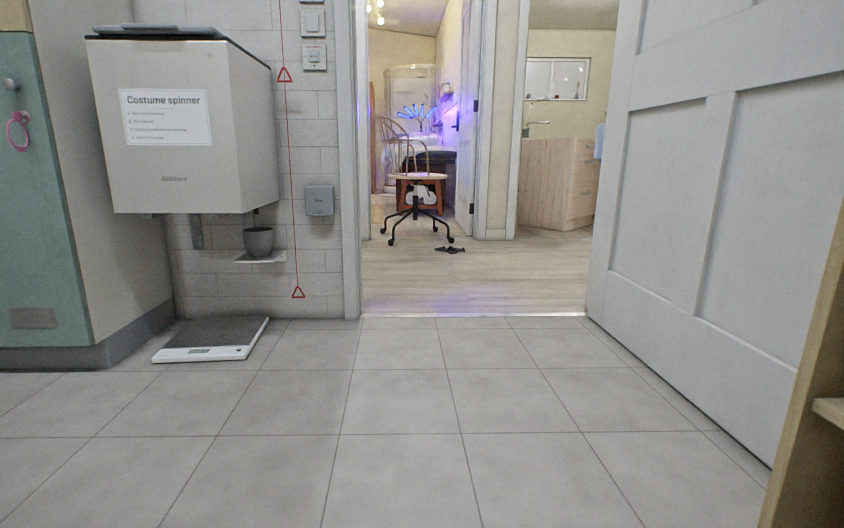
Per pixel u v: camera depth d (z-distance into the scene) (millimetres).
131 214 1355
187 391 1135
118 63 1060
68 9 1096
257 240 1422
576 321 1622
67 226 1094
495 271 2323
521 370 1250
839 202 728
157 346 1402
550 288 2026
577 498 782
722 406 975
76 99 1123
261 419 1015
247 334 1434
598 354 1352
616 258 1468
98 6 1207
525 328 1555
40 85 1012
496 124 2985
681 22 1131
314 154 1492
